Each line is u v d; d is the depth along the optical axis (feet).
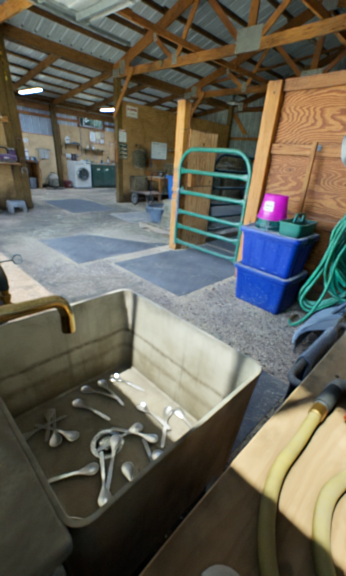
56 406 2.951
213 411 1.779
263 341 7.545
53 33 18.369
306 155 8.610
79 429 2.730
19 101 28.000
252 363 2.274
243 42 14.731
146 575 1.081
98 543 1.344
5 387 2.621
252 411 5.371
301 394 1.971
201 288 10.327
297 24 19.675
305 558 1.167
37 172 29.804
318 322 6.882
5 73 15.930
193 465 1.919
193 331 2.673
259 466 1.481
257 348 7.238
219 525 1.234
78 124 32.548
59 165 32.229
